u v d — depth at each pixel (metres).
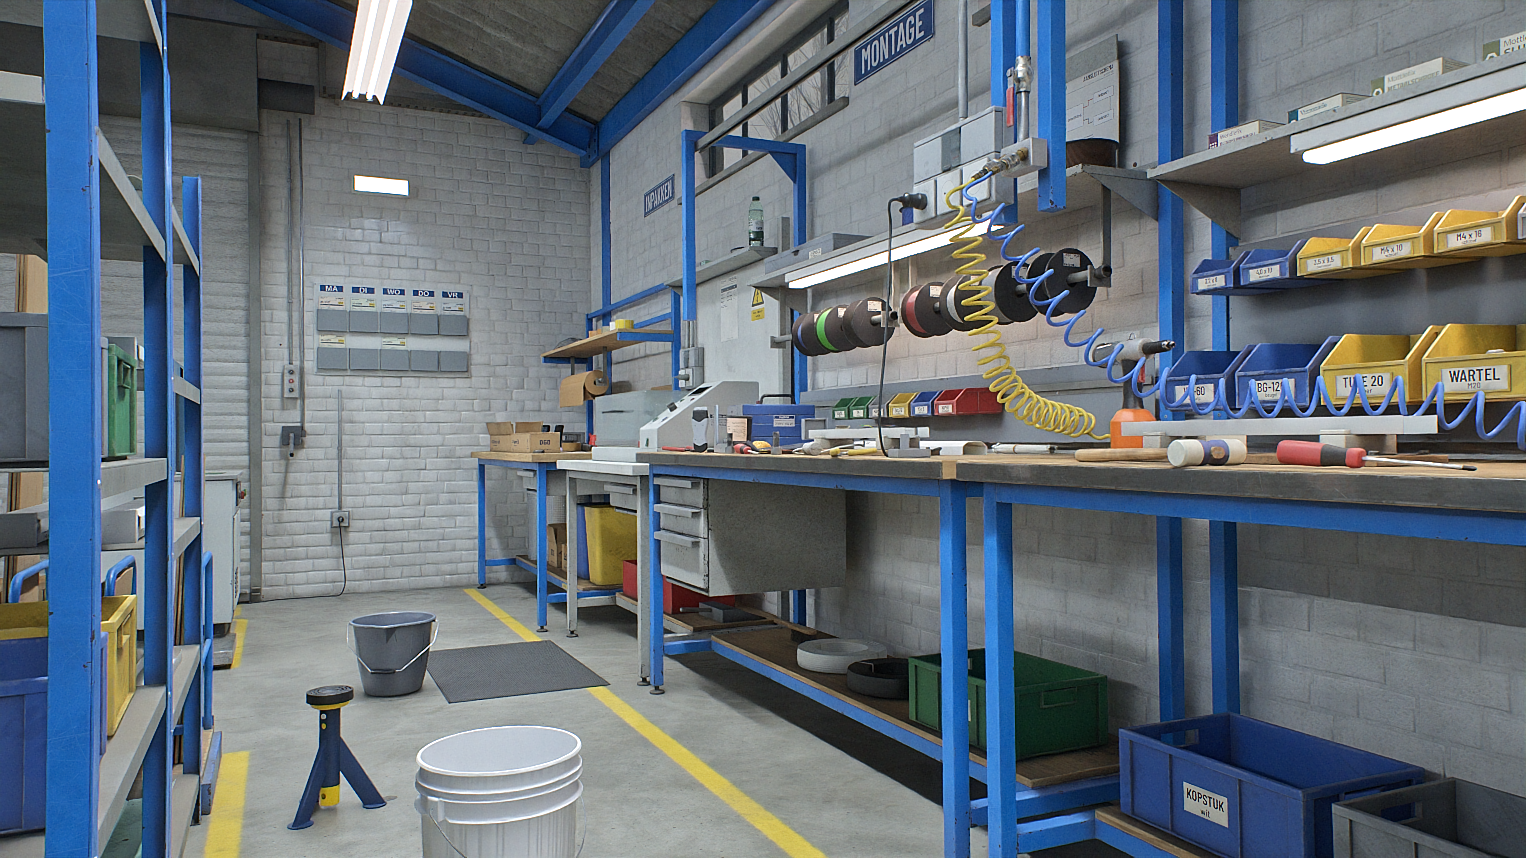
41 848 1.120
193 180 2.659
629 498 4.201
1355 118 1.764
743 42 4.794
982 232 2.750
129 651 1.759
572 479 5.004
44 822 1.157
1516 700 1.827
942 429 3.225
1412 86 1.674
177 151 6.133
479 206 6.868
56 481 1.097
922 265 3.469
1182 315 2.415
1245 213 2.312
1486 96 1.583
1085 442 2.766
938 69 3.381
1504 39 1.630
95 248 1.122
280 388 6.358
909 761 3.041
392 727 3.461
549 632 5.125
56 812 1.095
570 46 5.889
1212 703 2.286
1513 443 1.824
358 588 6.530
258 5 5.955
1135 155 2.604
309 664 4.461
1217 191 2.249
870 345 3.347
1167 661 2.398
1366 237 1.812
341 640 4.988
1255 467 1.456
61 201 1.102
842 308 3.528
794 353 4.160
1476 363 1.575
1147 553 2.572
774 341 4.014
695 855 2.371
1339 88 2.113
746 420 3.573
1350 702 2.095
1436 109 1.645
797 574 3.609
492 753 2.140
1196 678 2.443
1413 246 1.731
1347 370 1.758
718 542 3.486
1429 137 1.908
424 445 6.703
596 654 4.588
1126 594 2.635
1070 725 2.466
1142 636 2.588
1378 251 1.784
